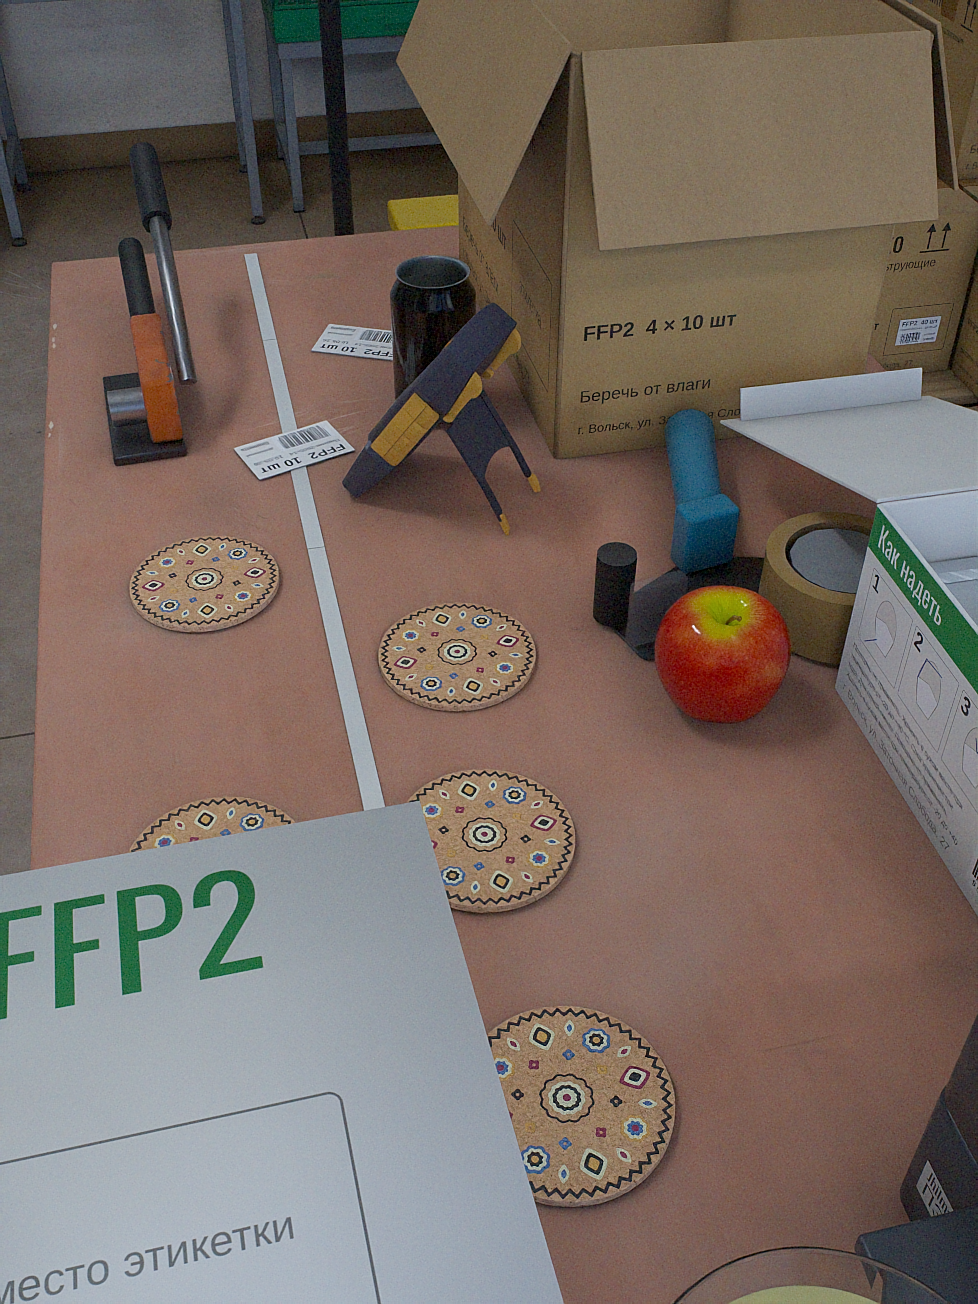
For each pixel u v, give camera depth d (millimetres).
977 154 2342
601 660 857
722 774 782
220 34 3416
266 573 912
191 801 762
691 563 913
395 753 793
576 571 927
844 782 778
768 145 869
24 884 352
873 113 880
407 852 362
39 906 346
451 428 923
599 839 744
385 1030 320
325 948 337
